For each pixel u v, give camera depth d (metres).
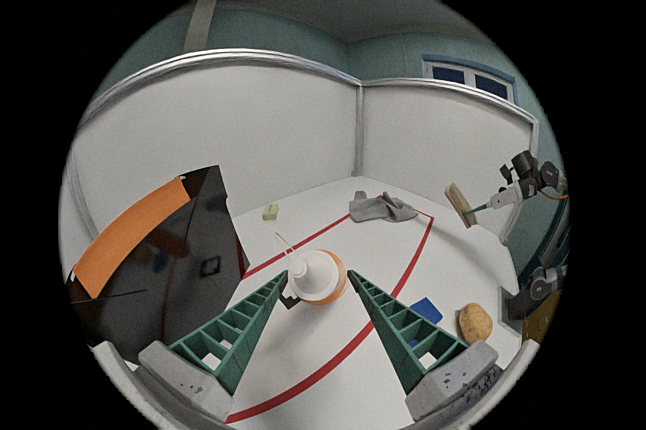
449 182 0.533
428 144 0.541
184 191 0.240
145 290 0.081
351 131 0.791
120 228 0.090
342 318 0.236
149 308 0.079
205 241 0.203
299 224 0.501
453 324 0.164
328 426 0.063
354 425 0.059
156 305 0.092
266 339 0.200
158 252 0.113
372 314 0.059
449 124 0.391
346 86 0.590
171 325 0.106
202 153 0.367
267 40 0.545
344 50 1.007
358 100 0.680
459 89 0.219
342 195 0.696
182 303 0.140
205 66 0.186
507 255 0.236
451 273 0.274
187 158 0.335
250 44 0.502
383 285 0.288
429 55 0.447
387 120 0.651
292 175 0.673
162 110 0.182
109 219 0.143
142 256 0.087
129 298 0.053
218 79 0.252
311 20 0.478
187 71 0.155
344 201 0.640
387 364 0.147
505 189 0.132
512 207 0.235
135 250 0.077
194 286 0.172
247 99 0.368
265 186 0.605
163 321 0.094
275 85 0.395
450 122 0.380
